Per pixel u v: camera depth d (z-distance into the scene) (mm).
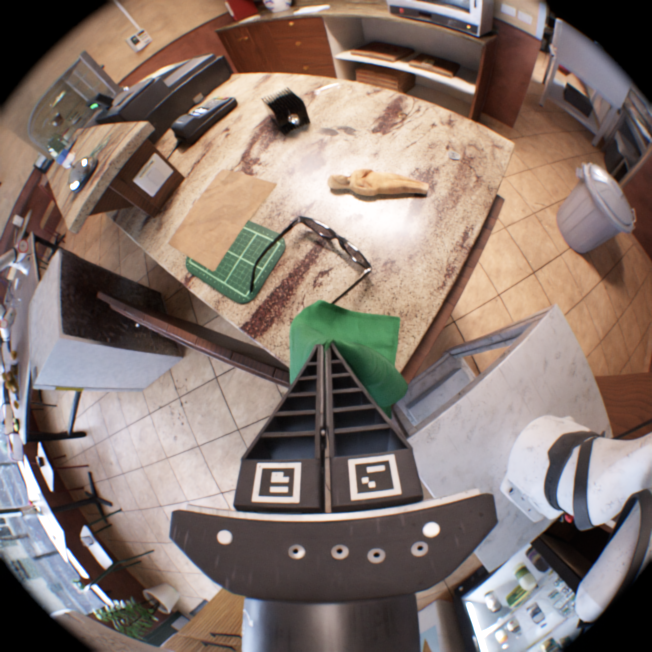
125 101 378
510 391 370
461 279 402
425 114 432
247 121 509
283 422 129
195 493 1325
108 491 1449
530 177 1263
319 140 458
